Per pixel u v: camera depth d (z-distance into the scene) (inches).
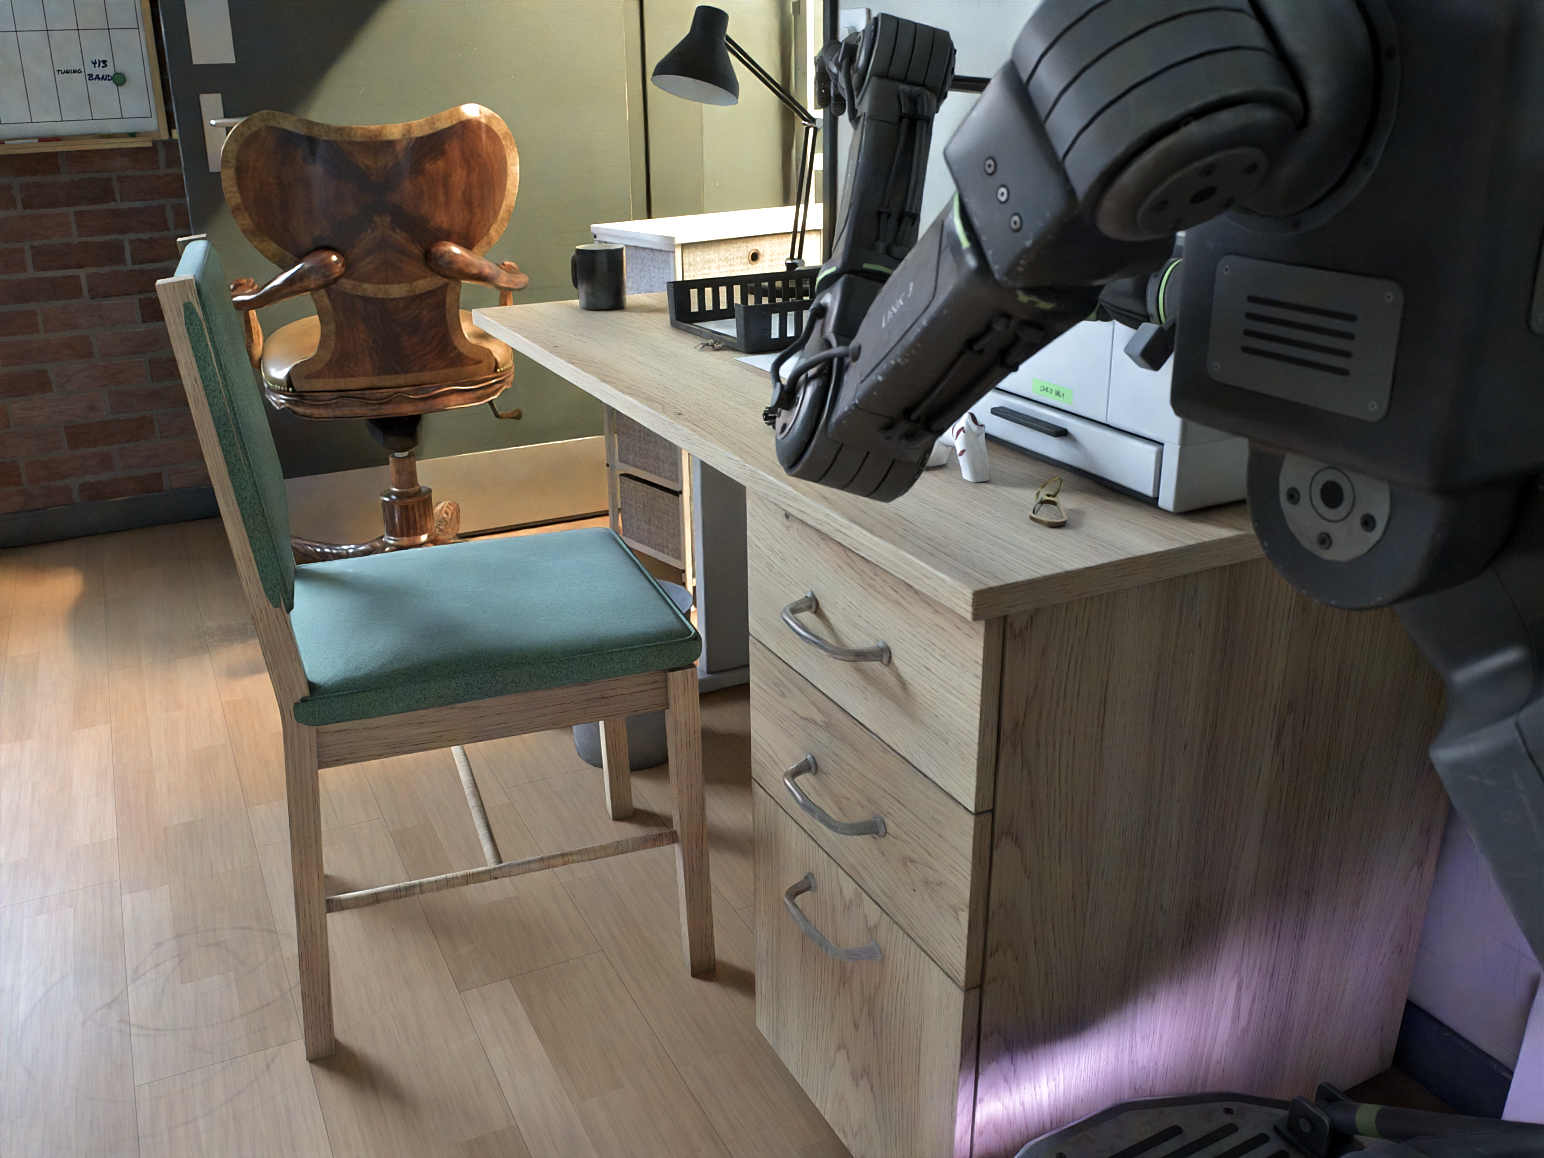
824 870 50.90
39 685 98.89
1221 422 25.28
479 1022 63.05
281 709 54.35
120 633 108.24
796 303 68.30
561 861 61.99
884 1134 50.12
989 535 41.13
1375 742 48.60
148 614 112.09
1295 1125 42.28
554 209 122.80
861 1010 50.06
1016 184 21.79
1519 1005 53.10
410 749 57.37
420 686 55.76
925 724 41.96
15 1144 55.34
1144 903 45.35
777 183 138.95
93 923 70.50
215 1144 55.55
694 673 60.56
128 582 119.40
